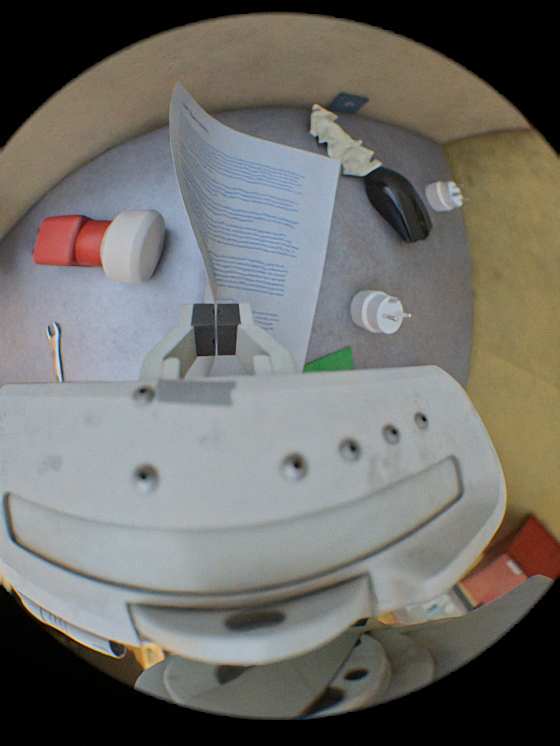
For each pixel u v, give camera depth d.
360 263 0.218
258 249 0.188
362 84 0.078
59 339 0.157
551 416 0.155
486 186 0.154
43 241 0.084
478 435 0.057
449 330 0.291
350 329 0.241
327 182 0.175
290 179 0.168
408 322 0.261
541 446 0.173
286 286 0.207
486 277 0.253
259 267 0.194
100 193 0.122
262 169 0.158
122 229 0.105
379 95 0.092
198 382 0.056
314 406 0.058
